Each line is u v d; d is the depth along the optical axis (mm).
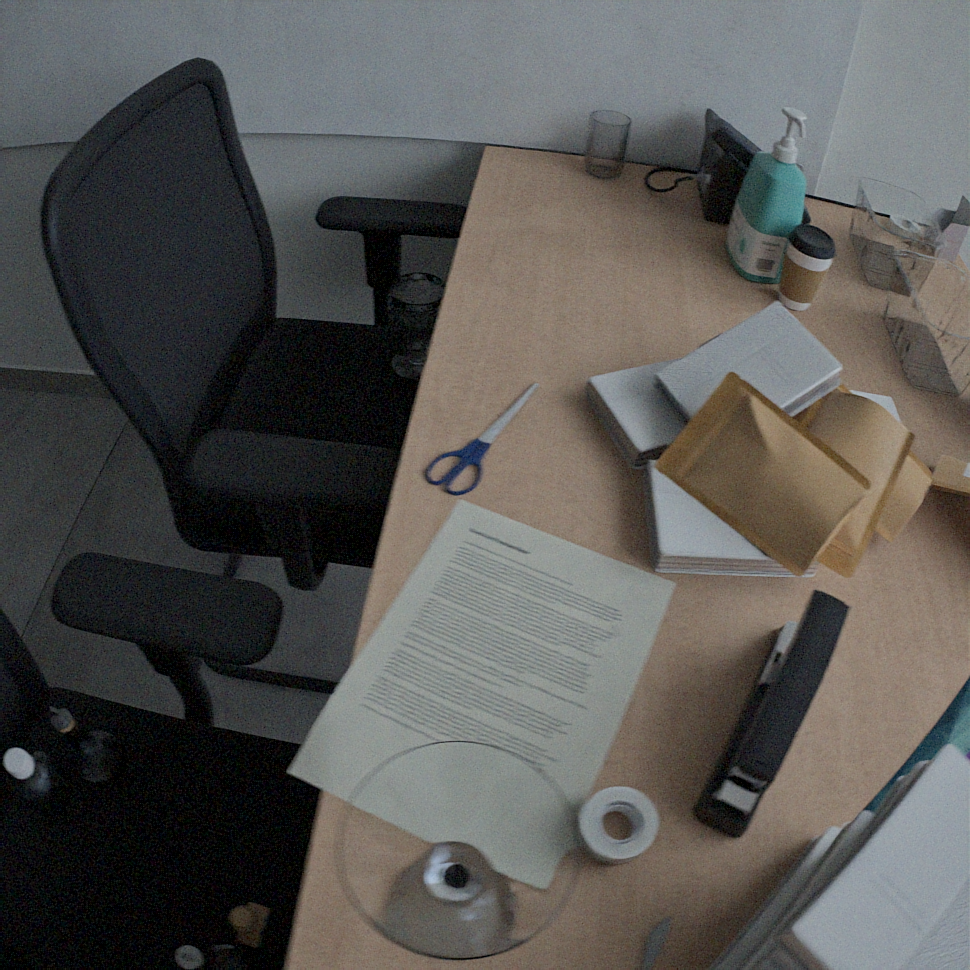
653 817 516
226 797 787
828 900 327
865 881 332
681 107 1152
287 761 828
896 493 694
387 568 675
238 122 1256
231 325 1193
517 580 672
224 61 1165
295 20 1103
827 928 316
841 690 605
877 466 670
